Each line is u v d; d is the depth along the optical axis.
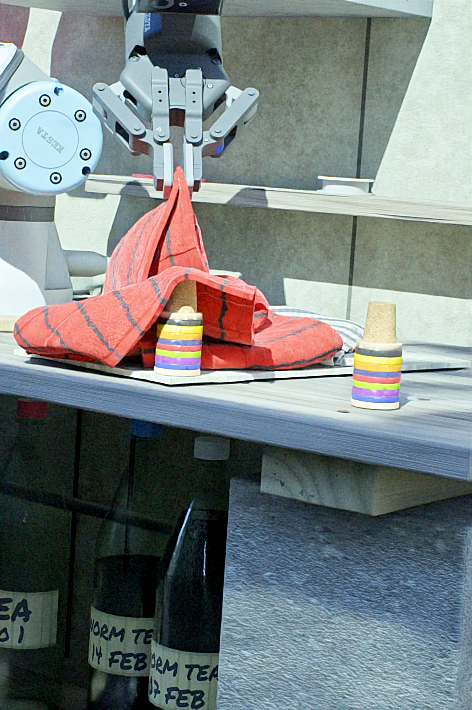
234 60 1.758
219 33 1.332
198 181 1.254
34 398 1.223
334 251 1.695
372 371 1.132
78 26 1.887
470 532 1.067
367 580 1.112
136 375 1.204
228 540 1.182
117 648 1.591
